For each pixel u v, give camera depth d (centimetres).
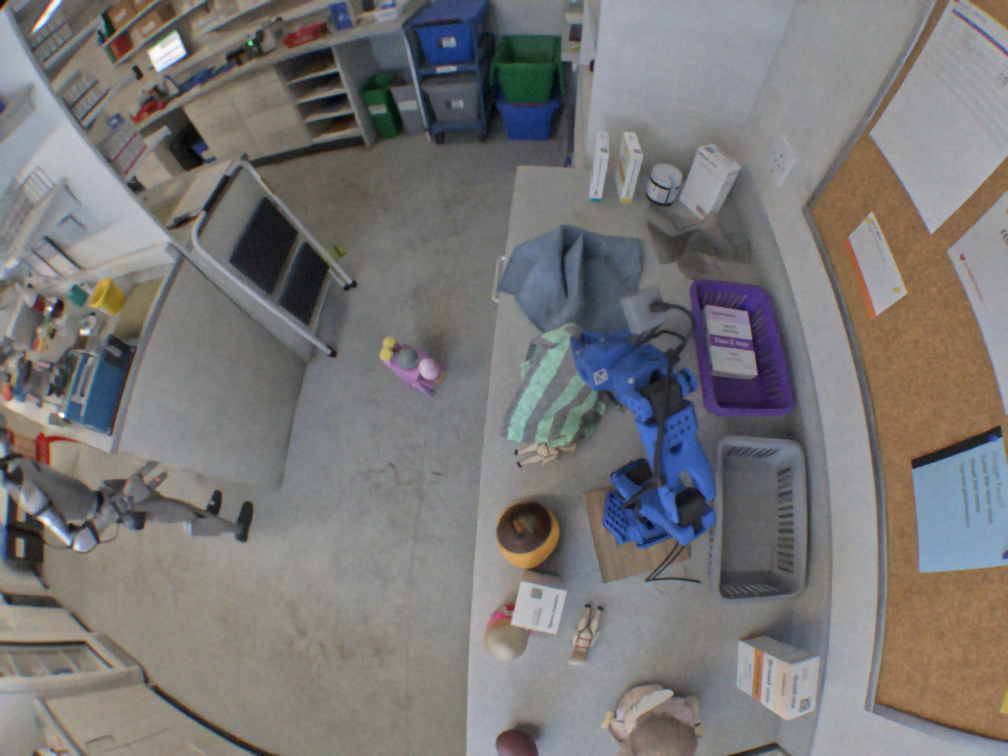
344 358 170.0
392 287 183.8
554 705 48.8
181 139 190.8
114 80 120.1
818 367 57.8
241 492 145.9
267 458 138.4
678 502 37.5
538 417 61.1
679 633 52.8
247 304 120.8
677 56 62.4
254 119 183.2
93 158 39.6
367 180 215.0
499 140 227.2
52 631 64.9
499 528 29.4
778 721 45.1
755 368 65.8
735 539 57.9
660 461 33.2
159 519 87.1
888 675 27.7
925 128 24.9
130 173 54.0
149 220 67.1
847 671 36.4
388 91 197.6
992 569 17.9
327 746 106.2
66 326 67.4
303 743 105.1
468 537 143.7
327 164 224.6
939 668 20.1
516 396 57.9
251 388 127.5
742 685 46.9
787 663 37.5
